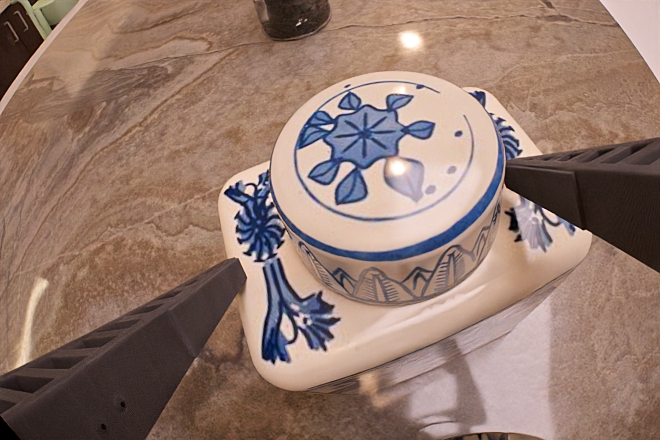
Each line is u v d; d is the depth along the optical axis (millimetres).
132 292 237
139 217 279
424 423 158
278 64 363
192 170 299
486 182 79
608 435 121
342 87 105
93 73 458
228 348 204
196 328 71
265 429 168
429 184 80
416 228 75
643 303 163
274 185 90
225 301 89
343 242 77
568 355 161
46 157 364
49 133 395
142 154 325
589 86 274
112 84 421
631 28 313
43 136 395
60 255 269
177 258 250
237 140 310
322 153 91
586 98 267
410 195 80
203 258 246
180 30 462
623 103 256
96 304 234
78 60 506
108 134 357
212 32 435
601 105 260
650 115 243
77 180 324
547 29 328
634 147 55
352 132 92
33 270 263
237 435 167
